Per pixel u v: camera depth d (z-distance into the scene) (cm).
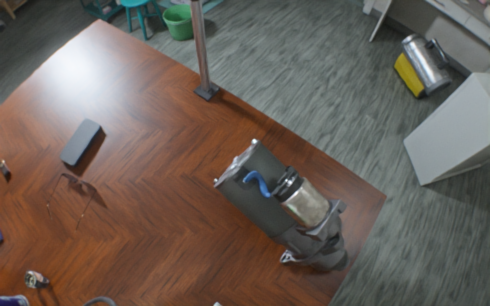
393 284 126.2
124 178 65.8
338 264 50.8
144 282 55.2
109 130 71.7
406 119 174.2
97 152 68.7
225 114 75.0
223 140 71.5
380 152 161.5
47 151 68.2
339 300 123.3
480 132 99.5
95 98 76.6
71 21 214.6
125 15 214.8
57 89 78.3
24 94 77.5
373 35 201.7
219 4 221.4
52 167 66.1
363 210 64.3
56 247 56.7
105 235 59.2
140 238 59.6
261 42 199.3
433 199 148.4
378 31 217.3
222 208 63.7
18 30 214.6
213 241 60.2
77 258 56.1
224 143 71.1
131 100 76.4
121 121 73.1
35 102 75.9
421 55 162.9
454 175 156.3
